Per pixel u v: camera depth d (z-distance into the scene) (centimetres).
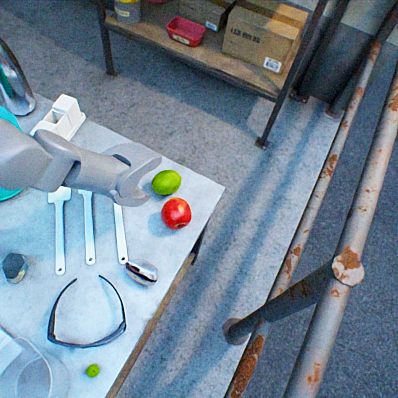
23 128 85.1
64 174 47.6
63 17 189.4
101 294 68.3
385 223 146.2
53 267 69.9
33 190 77.5
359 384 115.5
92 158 52.2
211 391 110.7
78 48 178.7
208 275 128.8
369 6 130.6
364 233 51.1
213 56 138.5
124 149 63.1
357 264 48.3
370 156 59.0
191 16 146.5
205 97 170.2
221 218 140.2
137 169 59.3
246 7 128.2
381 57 144.0
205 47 140.6
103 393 60.2
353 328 124.3
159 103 165.8
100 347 63.7
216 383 112.0
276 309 71.3
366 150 164.1
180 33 135.8
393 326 125.9
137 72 174.1
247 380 74.5
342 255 48.7
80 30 185.4
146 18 146.1
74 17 190.1
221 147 156.8
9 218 73.8
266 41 127.2
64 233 73.4
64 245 72.2
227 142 158.4
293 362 117.2
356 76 149.7
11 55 73.3
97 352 63.3
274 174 152.6
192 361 114.5
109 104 162.8
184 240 75.2
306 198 148.3
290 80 123.2
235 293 126.5
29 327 64.1
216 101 169.6
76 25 187.1
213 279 128.2
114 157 61.7
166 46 139.1
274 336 120.8
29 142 39.0
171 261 72.7
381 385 115.9
